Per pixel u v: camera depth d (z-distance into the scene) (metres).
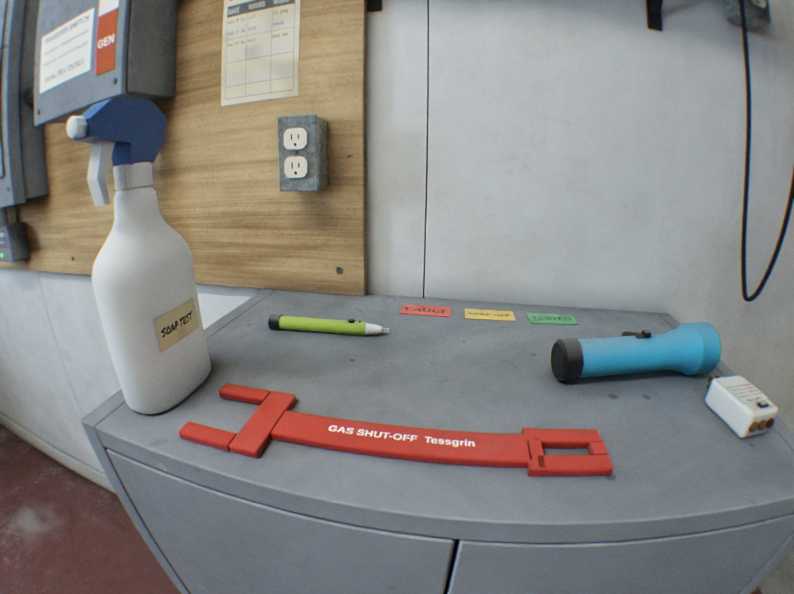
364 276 0.584
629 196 0.486
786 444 0.213
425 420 0.305
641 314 0.519
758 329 0.495
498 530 0.206
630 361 0.332
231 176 0.569
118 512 0.970
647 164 0.465
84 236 0.675
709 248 0.479
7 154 0.527
